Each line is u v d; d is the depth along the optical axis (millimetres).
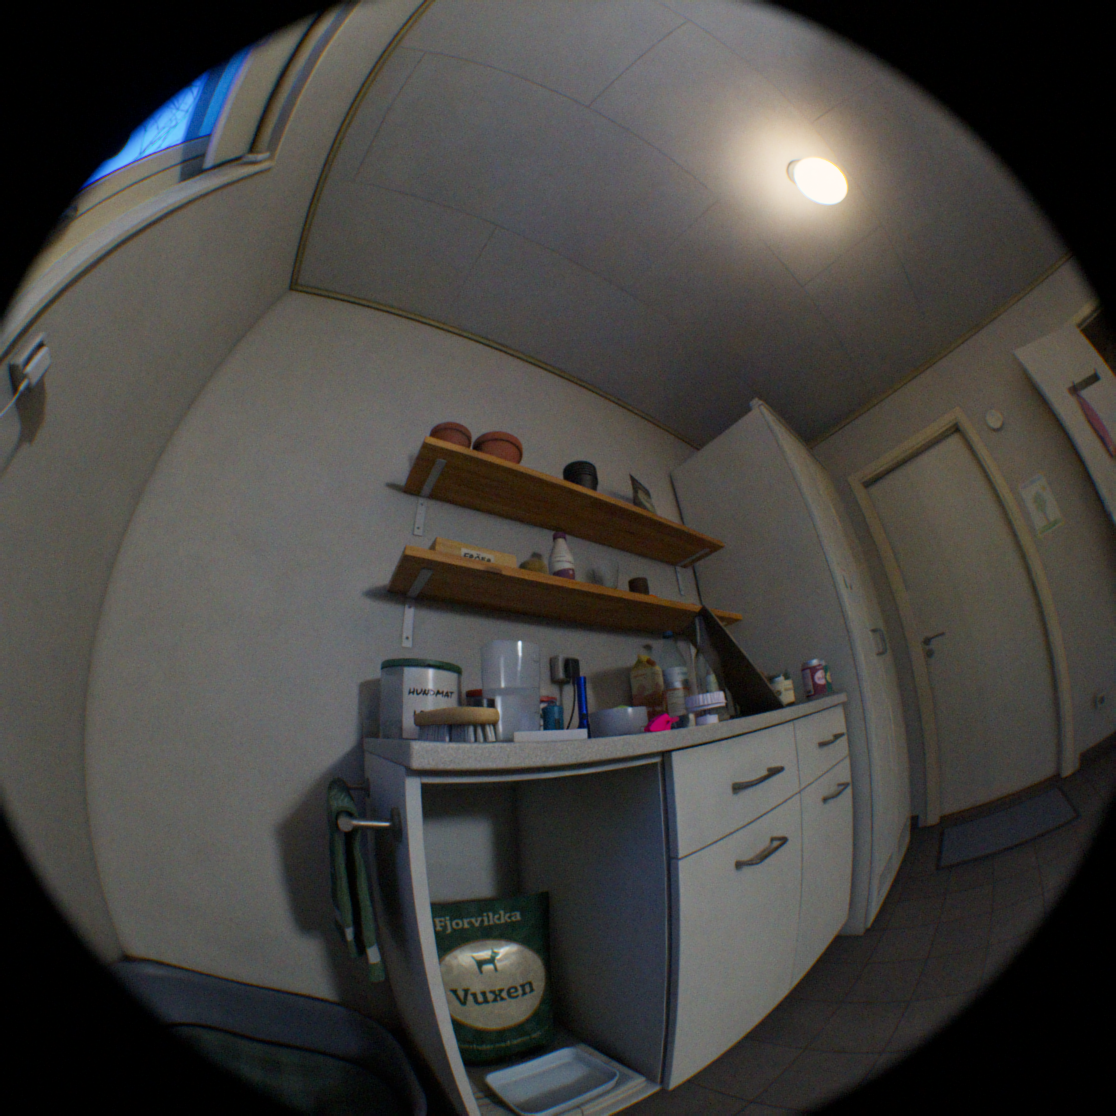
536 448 1371
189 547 609
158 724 434
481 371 1398
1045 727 539
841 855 640
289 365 926
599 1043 316
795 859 533
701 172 769
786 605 1182
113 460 388
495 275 1216
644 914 409
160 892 240
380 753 458
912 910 448
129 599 472
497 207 940
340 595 803
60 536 245
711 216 942
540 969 462
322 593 779
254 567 700
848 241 864
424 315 1343
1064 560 575
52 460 186
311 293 1073
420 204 877
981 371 967
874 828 670
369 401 1053
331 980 358
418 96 448
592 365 1676
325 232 872
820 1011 257
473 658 927
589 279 1256
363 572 856
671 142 670
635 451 1745
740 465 1453
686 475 1719
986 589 1062
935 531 1384
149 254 211
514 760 349
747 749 571
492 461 931
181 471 636
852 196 650
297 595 742
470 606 981
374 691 761
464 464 929
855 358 1456
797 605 1144
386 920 404
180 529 604
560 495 1075
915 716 1259
